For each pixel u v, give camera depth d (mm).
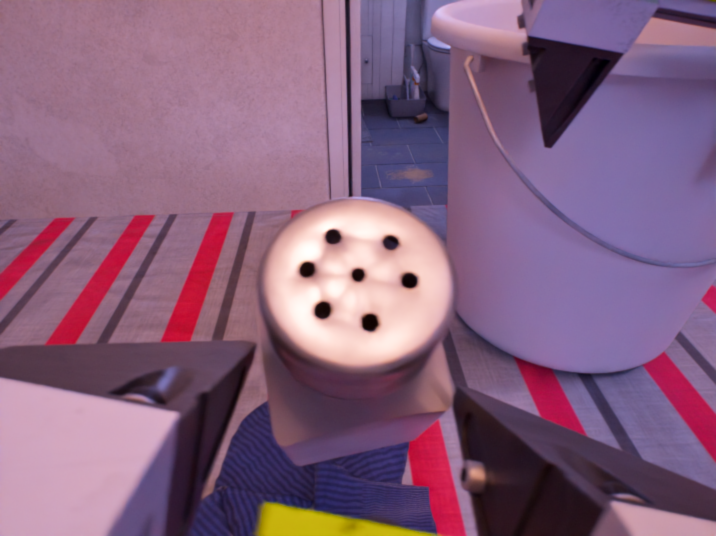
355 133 1066
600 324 370
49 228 651
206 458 82
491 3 440
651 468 82
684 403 393
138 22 846
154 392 63
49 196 1028
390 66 3563
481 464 97
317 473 326
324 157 1010
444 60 3147
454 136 389
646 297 349
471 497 98
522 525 78
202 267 567
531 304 383
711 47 233
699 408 389
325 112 958
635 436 368
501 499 85
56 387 58
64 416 50
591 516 60
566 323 378
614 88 266
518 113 309
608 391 404
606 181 298
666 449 358
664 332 387
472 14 426
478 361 435
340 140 990
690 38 433
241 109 943
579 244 331
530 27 189
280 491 330
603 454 85
